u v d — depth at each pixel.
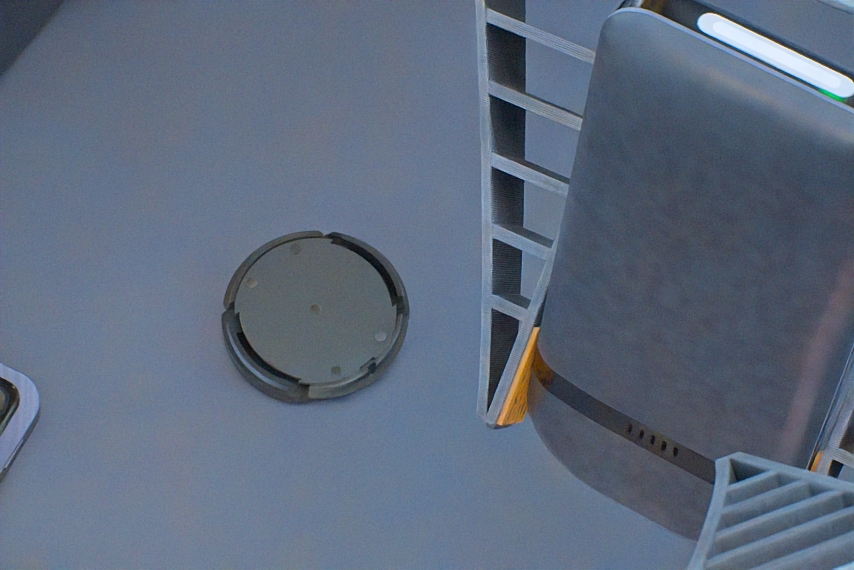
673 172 0.403
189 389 0.797
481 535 0.778
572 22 0.868
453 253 0.824
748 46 0.386
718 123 0.390
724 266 0.413
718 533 0.309
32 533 0.772
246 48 0.857
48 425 0.789
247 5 0.866
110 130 0.840
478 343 0.809
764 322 0.418
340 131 0.844
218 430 0.791
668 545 0.779
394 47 0.860
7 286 0.811
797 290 0.408
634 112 0.399
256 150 0.839
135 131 0.840
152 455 0.786
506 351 0.480
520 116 0.488
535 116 0.850
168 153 0.837
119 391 0.796
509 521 0.780
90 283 0.813
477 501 0.783
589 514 0.783
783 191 0.392
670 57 0.388
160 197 0.829
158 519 0.776
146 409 0.793
